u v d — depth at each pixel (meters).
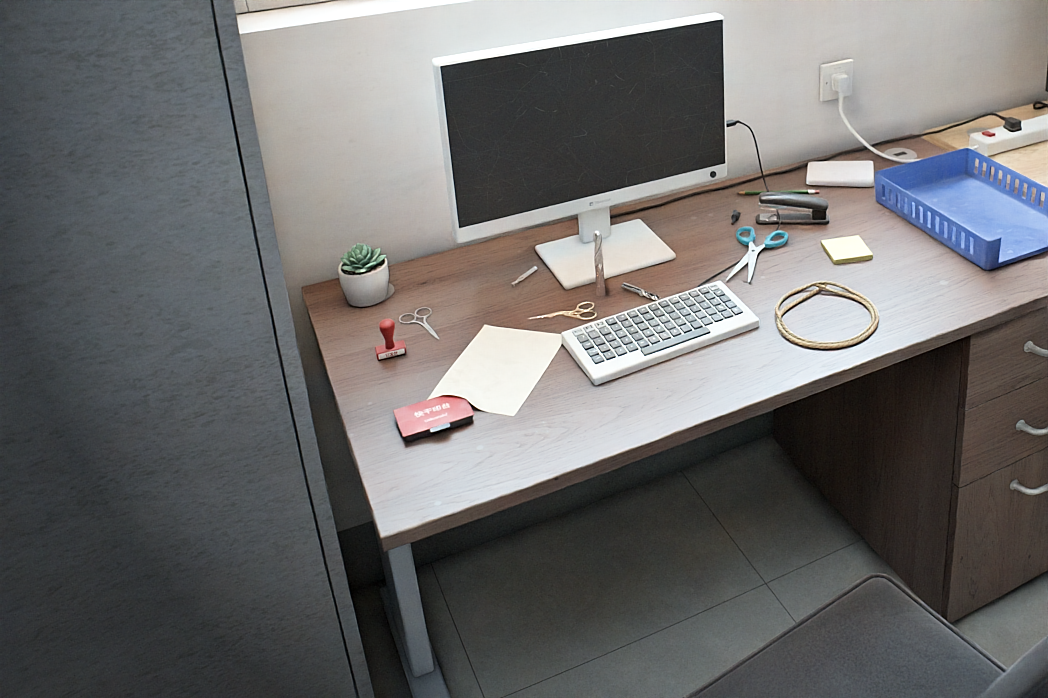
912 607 1.483
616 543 2.219
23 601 1.305
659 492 2.366
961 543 1.897
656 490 2.373
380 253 1.799
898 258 1.898
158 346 1.298
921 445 1.924
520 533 2.248
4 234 1.171
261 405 1.391
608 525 2.269
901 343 1.641
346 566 2.064
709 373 1.572
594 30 1.995
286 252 1.822
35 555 1.294
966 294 1.777
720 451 2.485
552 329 1.693
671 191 2.195
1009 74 2.605
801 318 1.712
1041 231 1.982
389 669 1.902
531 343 1.655
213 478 1.385
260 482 1.421
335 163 1.820
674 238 1.982
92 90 1.177
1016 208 2.076
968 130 2.476
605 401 1.512
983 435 1.833
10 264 1.183
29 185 1.170
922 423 1.908
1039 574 2.068
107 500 1.319
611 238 1.961
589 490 2.320
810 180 2.190
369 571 2.094
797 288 1.789
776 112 2.274
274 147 1.760
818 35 2.270
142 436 1.319
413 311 1.751
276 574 1.474
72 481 1.289
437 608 2.047
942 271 1.852
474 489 1.340
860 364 1.592
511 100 1.742
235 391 1.367
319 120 1.785
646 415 1.480
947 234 1.926
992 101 2.603
